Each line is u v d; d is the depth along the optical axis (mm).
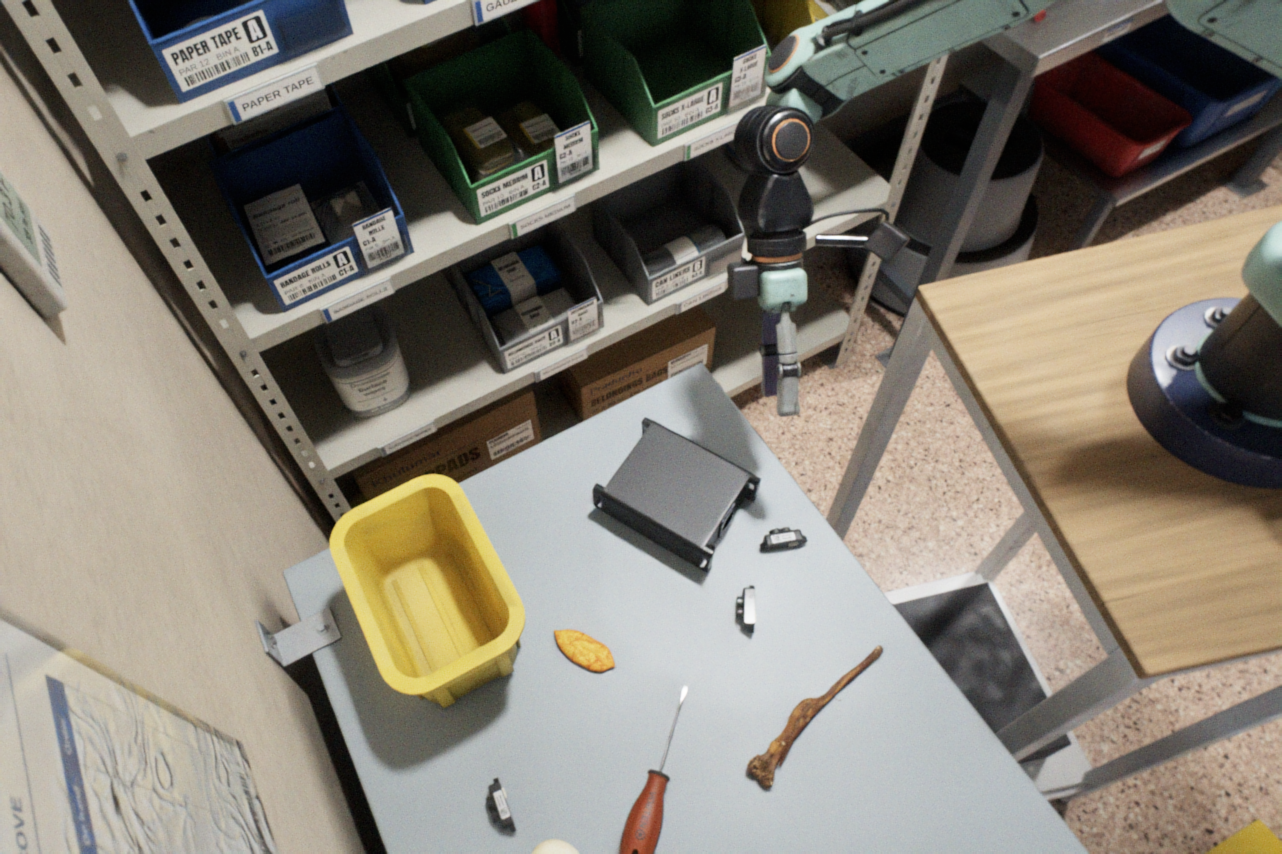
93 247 844
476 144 1257
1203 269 872
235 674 634
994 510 1904
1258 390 712
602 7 1336
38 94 931
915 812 671
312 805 669
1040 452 788
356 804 823
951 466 1971
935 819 667
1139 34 2290
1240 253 877
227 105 939
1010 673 1486
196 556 684
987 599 1557
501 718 746
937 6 561
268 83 942
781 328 705
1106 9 1395
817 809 680
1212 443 733
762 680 738
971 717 702
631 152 1317
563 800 706
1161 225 2260
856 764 694
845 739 705
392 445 1541
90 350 661
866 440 1126
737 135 685
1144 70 2060
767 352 761
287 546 1164
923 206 2012
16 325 524
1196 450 749
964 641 1523
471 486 870
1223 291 855
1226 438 726
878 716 711
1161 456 772
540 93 1375
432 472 1784
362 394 1501
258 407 1607
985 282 894
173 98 946
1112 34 1396
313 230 1238
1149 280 872
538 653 773
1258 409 724
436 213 1296
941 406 2055
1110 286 874
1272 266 656
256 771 573
